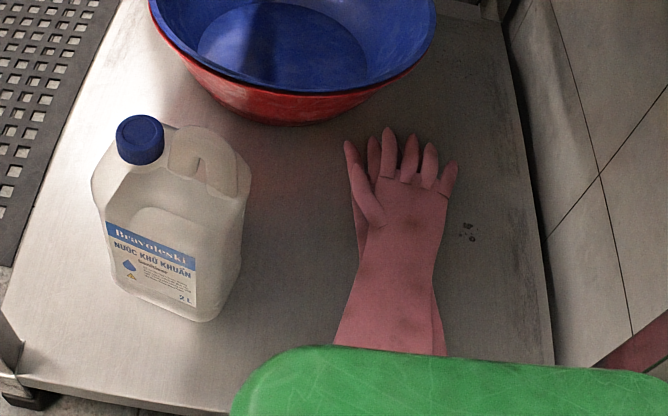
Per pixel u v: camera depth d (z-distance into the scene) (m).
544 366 0.298
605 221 0.676
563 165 0.803
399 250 0.712
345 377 0.265
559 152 0.819
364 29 0.921
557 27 0.867
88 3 1.068
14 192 0.817
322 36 0.920
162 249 0.538
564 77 0.829
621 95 0.672
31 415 0.661
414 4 0.845
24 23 1.013
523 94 0.972
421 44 0.769
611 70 0.700
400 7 0.869
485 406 0.266
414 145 0.795
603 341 0.639
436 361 0.281
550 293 0.786
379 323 0.660
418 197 0.761
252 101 0.731
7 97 0.913
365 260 0.699
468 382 0.275
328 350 0.275
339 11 0.941
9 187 0.825
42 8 1.035
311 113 0.760
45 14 1.027
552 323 0.766
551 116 0.858
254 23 0.909
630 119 0.648
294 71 0.866
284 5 0.946
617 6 0.695
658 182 0.581
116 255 0.580
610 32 0.709
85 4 1.058
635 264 0.603
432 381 0.272
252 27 0.903
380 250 0.708
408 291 0.693
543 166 0.865
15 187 0.821
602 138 0.707
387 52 0.872
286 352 0.283
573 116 0.790
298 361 0.269
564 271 0.758
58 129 0.893
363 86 0.699
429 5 0.816
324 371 0.267
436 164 0.777
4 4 1.032
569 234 0.760
